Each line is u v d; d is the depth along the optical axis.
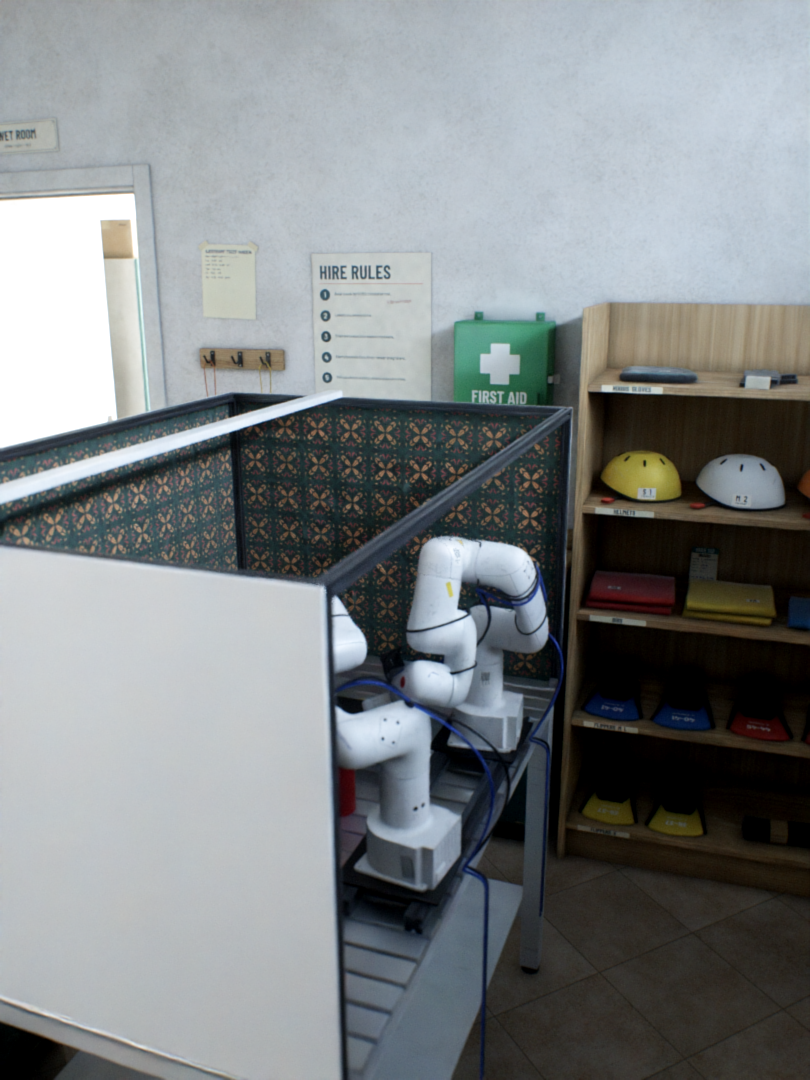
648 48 2.618
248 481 2.413
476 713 1.862
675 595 2.831
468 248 2.936
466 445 2.180
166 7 3.032
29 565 1.038
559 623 2.198
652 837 2.815
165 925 1.119
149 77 3.117
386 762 1.452
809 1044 2.208
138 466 2.029
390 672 1.719
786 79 2.529
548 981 2.428
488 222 2.894
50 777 1.119
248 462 2.398
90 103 3.212
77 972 1.202
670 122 2.653
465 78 2.798
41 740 1.107
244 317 3.244
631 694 2.902
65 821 1.131
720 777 3.137
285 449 2.350
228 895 1.068
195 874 1.077
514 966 2.483
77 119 3.244
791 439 2.774
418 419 2.204
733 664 3.017
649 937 2.586
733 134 2.609
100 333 4.626
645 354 2.843
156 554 2.123
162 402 3.430
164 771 1.050
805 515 2.450
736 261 2.698
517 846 3.007
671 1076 2.127
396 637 2.385
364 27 2.850
